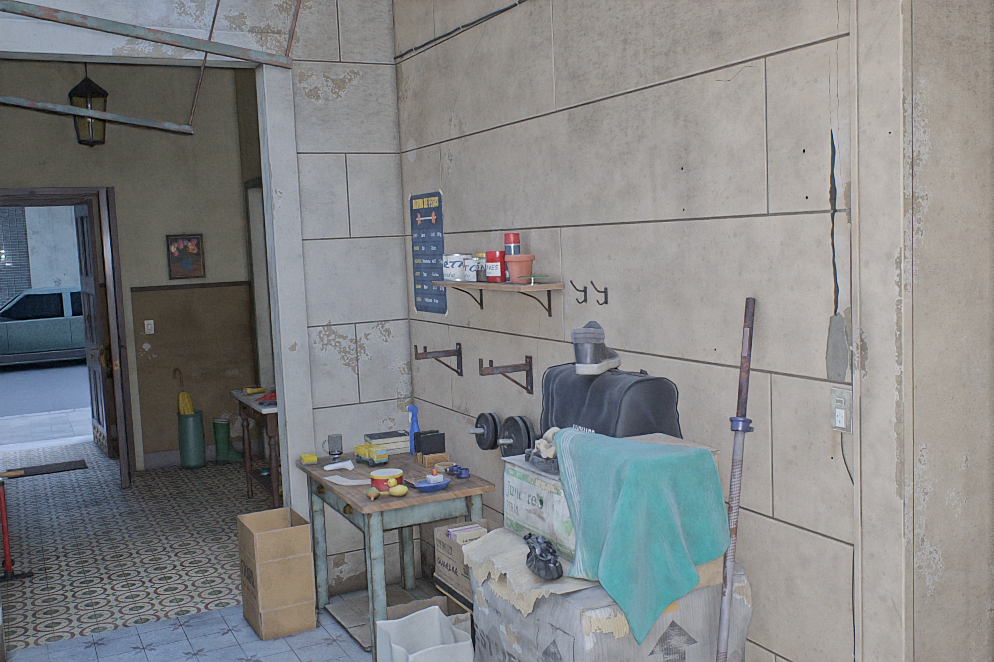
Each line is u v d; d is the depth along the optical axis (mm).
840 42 2446
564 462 2772
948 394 2398
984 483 2481
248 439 7180
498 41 4070
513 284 3795
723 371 2951
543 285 3706
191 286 8387
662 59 3094
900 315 2312
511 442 4050
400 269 5199
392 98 5117
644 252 3265
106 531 6523
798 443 2692
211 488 7576
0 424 10918
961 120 2356
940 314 2366
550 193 3789
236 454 8444
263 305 8474
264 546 4566
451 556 3975
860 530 2471
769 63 2673
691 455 2522
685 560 2467
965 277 2398
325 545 4948
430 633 3859
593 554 2618
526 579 2810
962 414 2426
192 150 8325
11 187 7720
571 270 3695
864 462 2447
